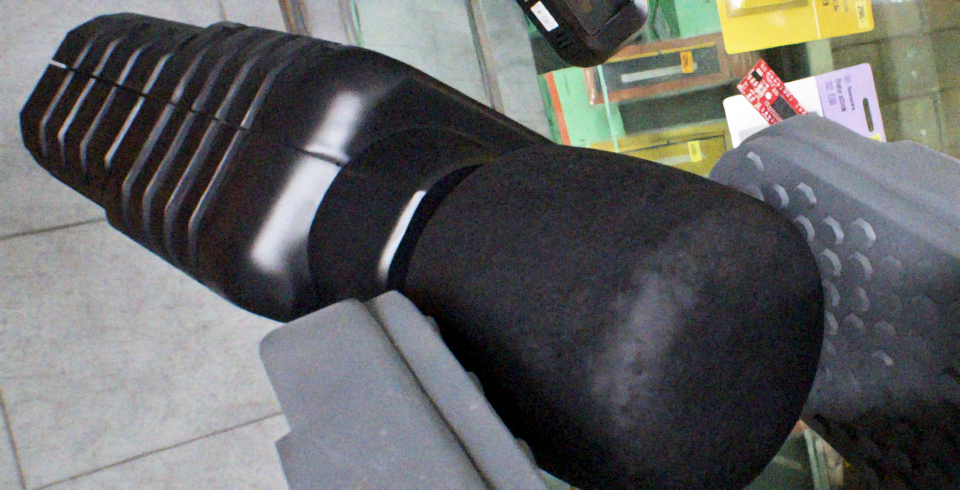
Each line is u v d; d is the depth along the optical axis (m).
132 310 1.104
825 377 0.098
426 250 0.087
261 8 1.160
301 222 0.094
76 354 1.081
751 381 0.080
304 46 0.104
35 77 1.062
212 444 1.143
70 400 1.080
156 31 0.134
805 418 0.106
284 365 0.066
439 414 0.061
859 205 0.083
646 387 0.070
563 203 0.080
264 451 1.168
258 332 1.162
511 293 0.077
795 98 0.425
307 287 0.095
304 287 0.095
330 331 0.068
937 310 0.079
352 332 0.067
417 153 0.096
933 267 0.077
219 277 0.094
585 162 0.087
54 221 1.070
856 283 0.088
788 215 0.093
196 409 1.134
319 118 0.095
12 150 1.054
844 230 0.086
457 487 0.054
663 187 0.081
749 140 0.100
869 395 0.093
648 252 0.073
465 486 0.054
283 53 0.104
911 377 0.085
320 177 0.095
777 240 0.080
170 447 1.123
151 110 0.116
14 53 1.054
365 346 0.066
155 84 0.122
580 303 0.073
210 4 1.136
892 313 0.084
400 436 0.058
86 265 1.084
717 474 0.079
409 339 0.067
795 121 0.096
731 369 0.077
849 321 0.090
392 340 0.067
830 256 0.089
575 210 0.079
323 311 0.071
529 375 0.075
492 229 0.082
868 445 0.096
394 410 0.060
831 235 0.087
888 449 0.094
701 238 0.074
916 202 0.081
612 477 0.073
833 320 0.093
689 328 0.072
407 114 0.099
